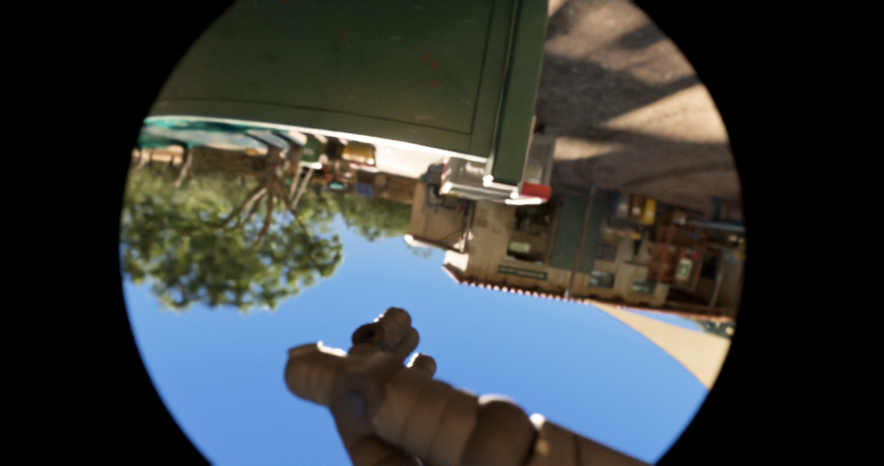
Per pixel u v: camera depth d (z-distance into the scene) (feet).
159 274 18.388
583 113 7.113
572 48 4.453
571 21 3.764
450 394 0.182
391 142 1.300
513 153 1.238
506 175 1.251
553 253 24.852
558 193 24.896
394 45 1.229
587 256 24.449
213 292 18.888
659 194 15.315
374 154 20.495
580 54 4.567
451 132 1.279
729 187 9.433
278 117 1.252
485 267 25.283
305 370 0.199
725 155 6.616
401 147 16.916
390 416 0.168
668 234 18.662
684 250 18.864
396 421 0.167
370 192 40.982
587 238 24.199
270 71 1.231
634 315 16.119
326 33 1.212
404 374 0.191
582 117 7.389
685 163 8.735
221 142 27.606
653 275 19.077
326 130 1.277
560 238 24.620
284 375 0.205
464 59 1.244
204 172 94.827
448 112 1.279
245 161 41.386
